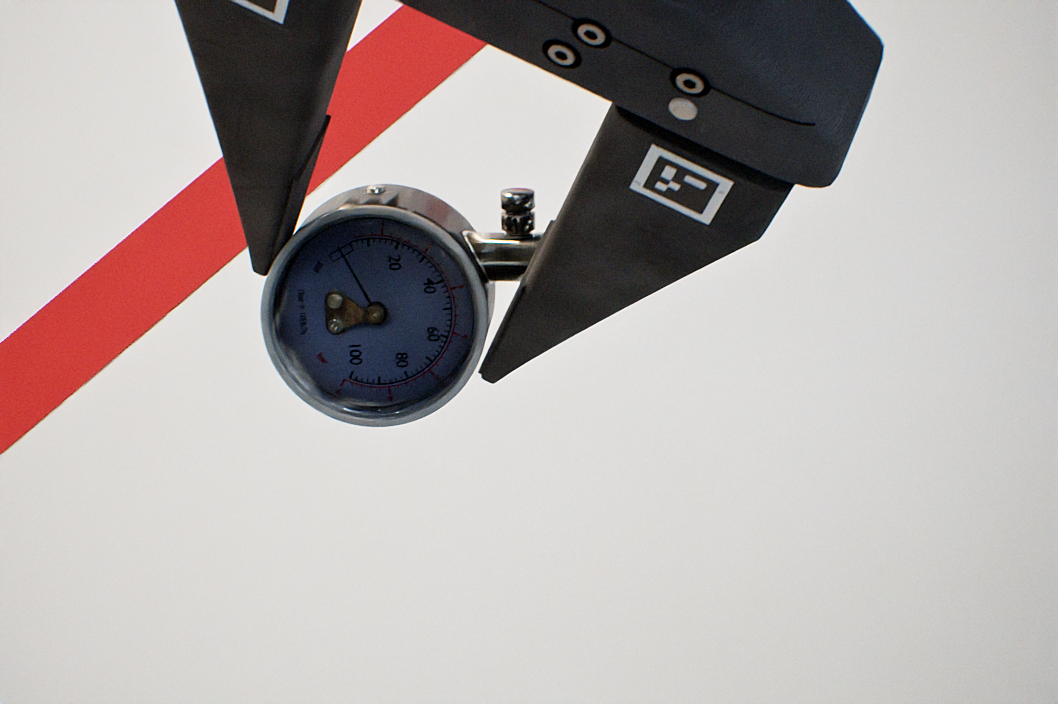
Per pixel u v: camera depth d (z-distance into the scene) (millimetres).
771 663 997
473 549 1001
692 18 511
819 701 995
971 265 1011
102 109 1017
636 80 530
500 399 1006
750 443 1005
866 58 537
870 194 1014
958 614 998
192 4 572
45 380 1007
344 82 1018
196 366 1008
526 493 1003
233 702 995
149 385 1007
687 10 510
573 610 999
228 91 598
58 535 1002
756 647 997
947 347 1008
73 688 996
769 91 520
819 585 999
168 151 1016
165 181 1015
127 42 1020
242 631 998
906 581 1000
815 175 537
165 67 1019
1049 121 1017
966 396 1006
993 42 1020
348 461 1004
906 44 1020
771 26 519
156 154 1016
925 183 1014
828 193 1014
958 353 1008
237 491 1003
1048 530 1001
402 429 1005
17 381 1007
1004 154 1015
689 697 995
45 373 1007
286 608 999
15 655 997
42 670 997
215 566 1000
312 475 1004
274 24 566
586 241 593
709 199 558
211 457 1004
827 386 1007
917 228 1013
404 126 1017
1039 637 997
